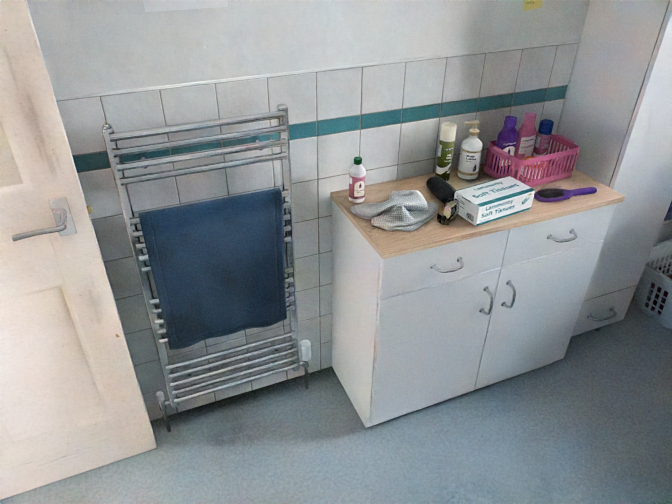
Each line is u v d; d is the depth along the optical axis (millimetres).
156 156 1527
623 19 1709
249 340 2035
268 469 1888
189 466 1897
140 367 1903
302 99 1606
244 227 1626
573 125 1990
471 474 1874
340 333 2080
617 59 1759
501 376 2129
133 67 1387
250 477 1862
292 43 1513
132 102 1426
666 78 1697
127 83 1402
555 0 1771
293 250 1781
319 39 1536
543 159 1802
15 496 1802
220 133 1471
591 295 2197
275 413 2091
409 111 1773
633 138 1787
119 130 1451
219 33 1424
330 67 1589
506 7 1714
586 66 1880
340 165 1780
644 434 2013
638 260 2194
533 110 1977
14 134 1231
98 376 1682
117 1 1297
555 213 1706
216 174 1627
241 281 1733
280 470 1885
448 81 1770
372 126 1748
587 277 1995
